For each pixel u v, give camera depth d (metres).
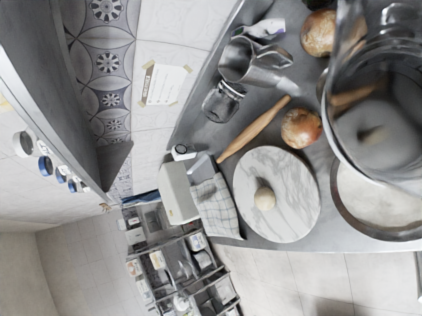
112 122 0.562
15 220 1.021
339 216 0.272
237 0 0.256
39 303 1.307
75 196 1.163
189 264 2.516
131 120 0.604
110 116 0.524
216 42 0.357
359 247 0.233
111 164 0.649
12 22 0.065
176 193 1.002
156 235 2.819
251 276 1.984
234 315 2.246
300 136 0.278
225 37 0.336
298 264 1.255
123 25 0.246
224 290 2.378
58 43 0.199
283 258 1.420
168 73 0.443
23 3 0.070
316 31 0.173
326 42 0.177
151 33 0.292
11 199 0.671
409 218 0.140
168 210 1.185
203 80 0.488
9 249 1.187
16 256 1.269
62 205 1.234
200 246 2.636
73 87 0.320
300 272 1.239
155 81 0.456
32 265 1.523
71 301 1.759
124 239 2.547
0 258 0.993
